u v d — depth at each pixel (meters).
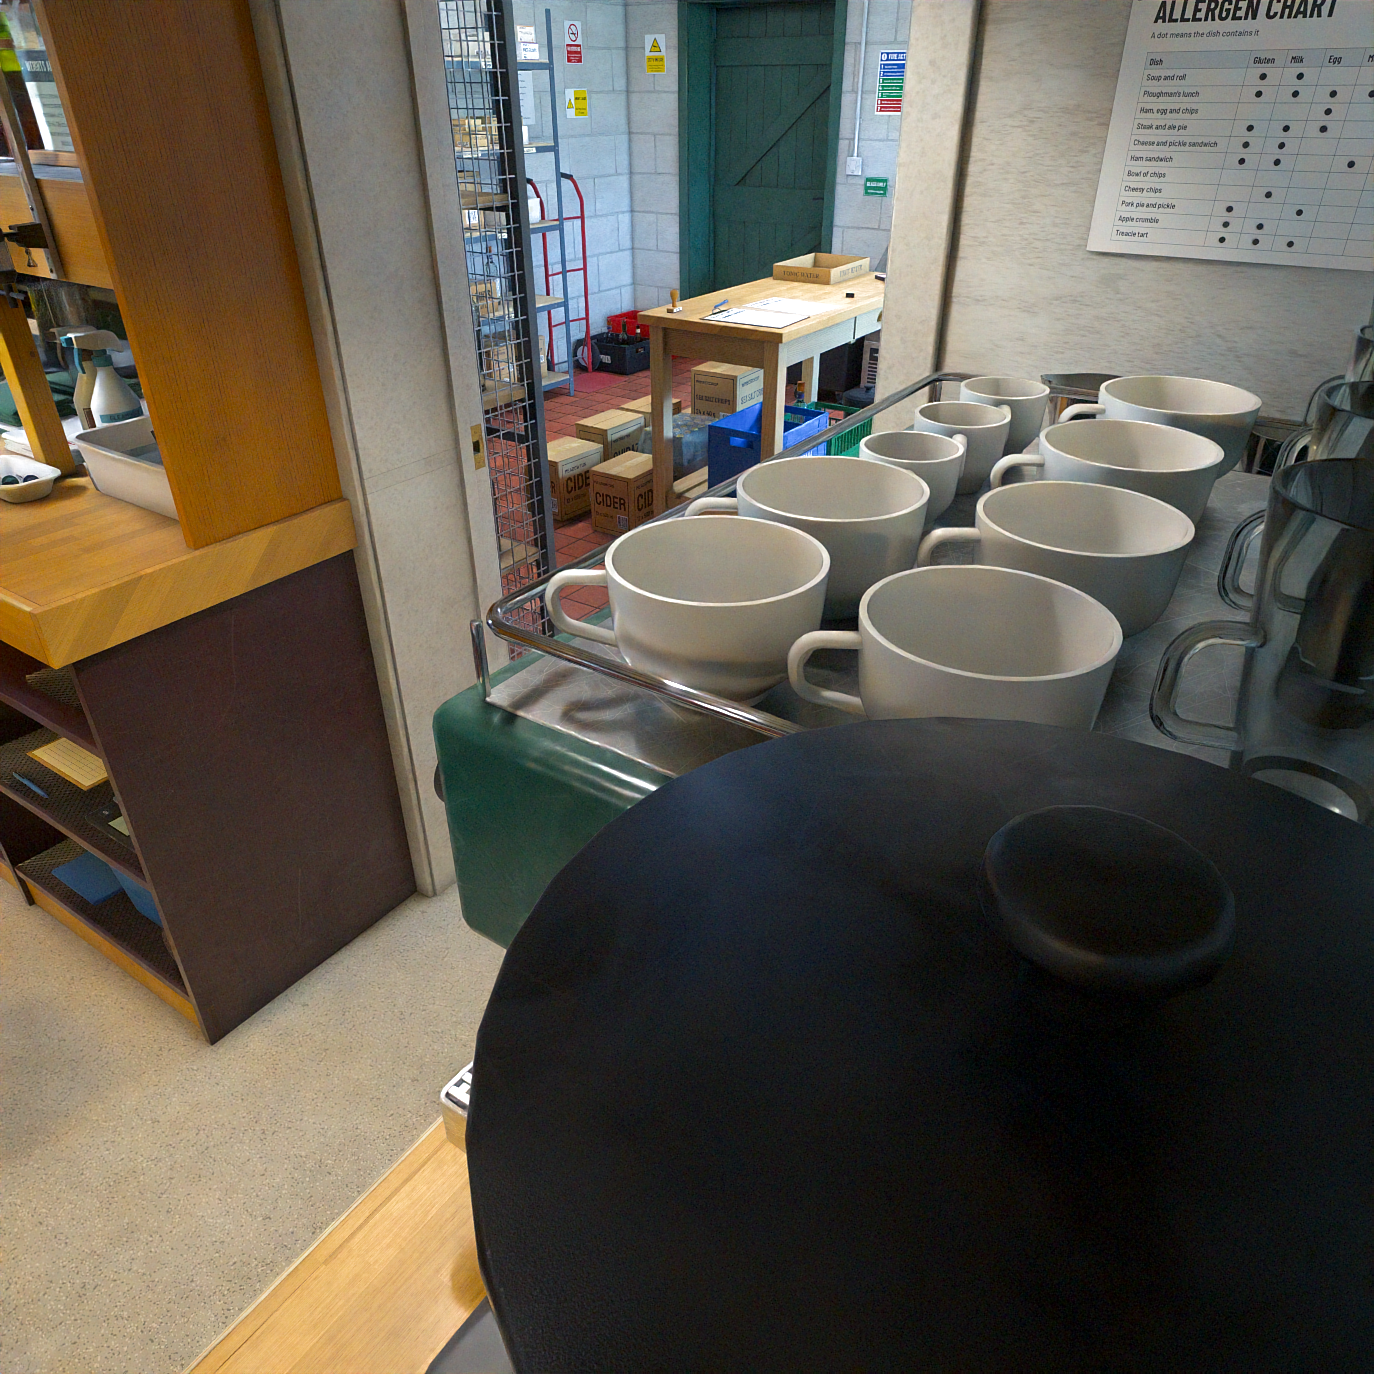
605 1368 0.119
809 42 5.800
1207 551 0.612
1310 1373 0.114
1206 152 0.903
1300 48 0.838
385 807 2.159
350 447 1.768
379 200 1.666
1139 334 0.999
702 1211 0.132
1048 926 0.136
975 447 0.667
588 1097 0.148
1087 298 1.011
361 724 2.033
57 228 1.504
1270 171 0.883
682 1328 0.121
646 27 6.040
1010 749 0.226
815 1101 0.142
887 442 0.653
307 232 1.589
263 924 1.972
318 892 2.068
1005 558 0.471
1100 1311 0.118
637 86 6.233
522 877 0.478
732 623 0.408
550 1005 0.164
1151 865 0.144
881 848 0.189
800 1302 0.122
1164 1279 0.121
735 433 3.714
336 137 1.571
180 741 1.704
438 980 2.095
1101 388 0.689
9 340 1.789
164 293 1.472
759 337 3.361
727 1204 0.132
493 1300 0.127
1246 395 0.679
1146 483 0.546
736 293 3.924
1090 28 0.916
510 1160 0.142
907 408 1.151
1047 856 0.146
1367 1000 0.158
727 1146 0.139
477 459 2.018
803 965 0.163
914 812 0.200
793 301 3.771
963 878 0.178
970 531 0.488
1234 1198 0.128
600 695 0.469
